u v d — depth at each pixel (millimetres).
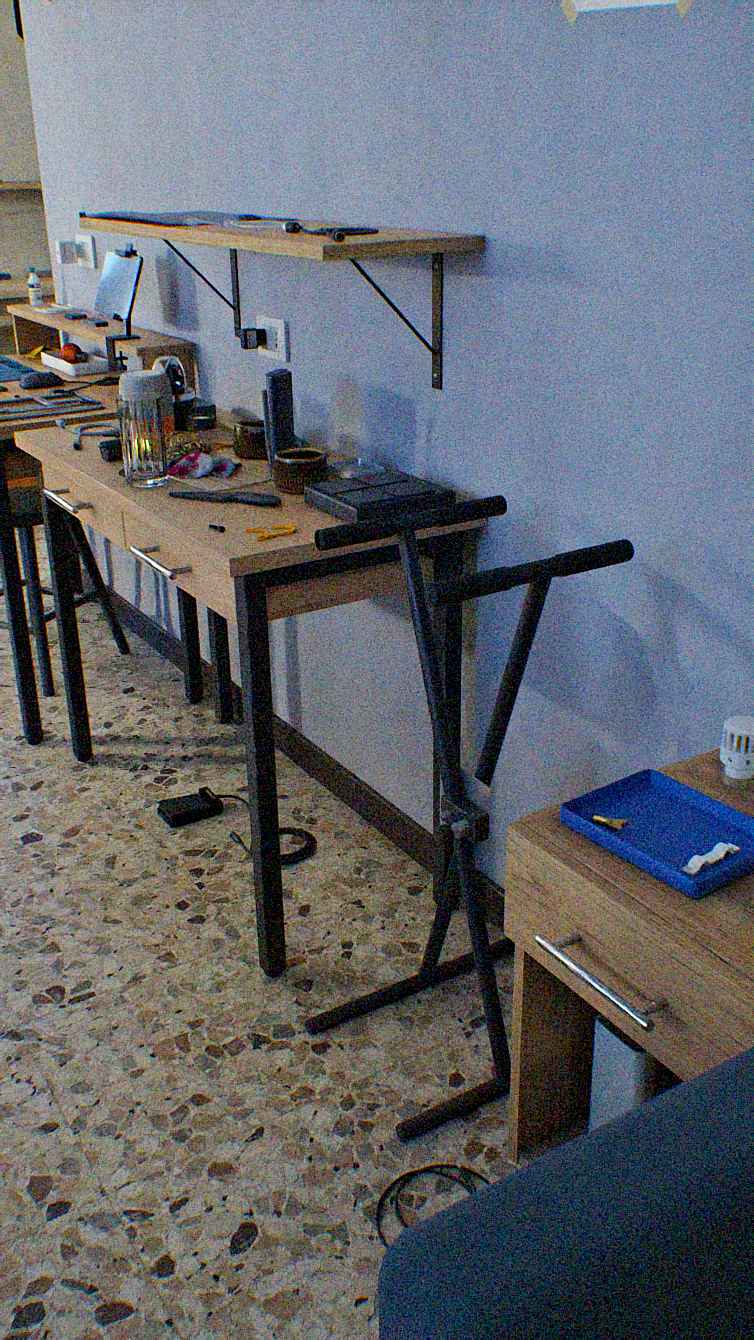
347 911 2195
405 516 1665
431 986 1996
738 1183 856
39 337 3418
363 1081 1797
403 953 2078
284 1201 1598
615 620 1711
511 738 1996
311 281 2217
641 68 1454
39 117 3225
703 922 1196
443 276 1875
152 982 2018
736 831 1346
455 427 1936
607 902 1247
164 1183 1629
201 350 2689
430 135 1826
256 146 2279
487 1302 766
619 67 1483
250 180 2328
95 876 2315
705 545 1534
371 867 2327
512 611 1915
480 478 1909
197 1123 1727
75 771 2707
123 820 2506
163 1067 1832
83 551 3182
